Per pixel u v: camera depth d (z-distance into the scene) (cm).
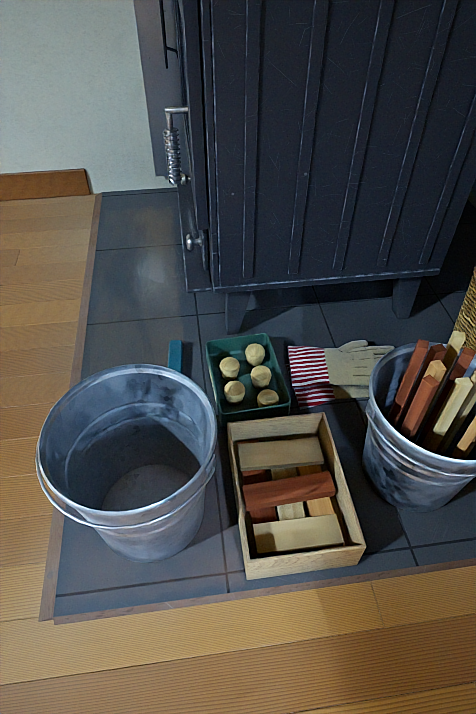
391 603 73.9
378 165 83.0
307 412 97.1
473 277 91.7
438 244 97.4
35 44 126.9
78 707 64.9
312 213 88.3
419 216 91.9
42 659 68.7
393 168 83.8
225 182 81.7
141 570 76.1
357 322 115.2
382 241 94.6
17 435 94.7
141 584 74.6
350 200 86.8
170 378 72.7
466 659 68.8
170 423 79.6
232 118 74.1
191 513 70.4
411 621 72.2
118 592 73.8
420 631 71.2
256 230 89.4
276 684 66.7
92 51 129.8
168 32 126.4
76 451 73.0
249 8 63.5
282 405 92.4
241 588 74.3
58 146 146.8
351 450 91.1
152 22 124.3
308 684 66.7
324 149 79.7
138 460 86.7
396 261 99.3
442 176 86.2
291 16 65.2
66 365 107.3
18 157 147.6
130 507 82.8
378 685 66.7
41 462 62.4
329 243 93.7
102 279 126.3
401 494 79.2
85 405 72.3
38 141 144.9
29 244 139.3
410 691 66.2
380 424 72.5
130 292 122.7
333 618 72.5
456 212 92.3
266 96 72.4
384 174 84.4
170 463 87.7
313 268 97.8
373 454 79.8
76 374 104.6
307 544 75.4
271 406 92.0
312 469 85.8
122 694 65.9
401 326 114.3
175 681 67.0
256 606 73.6
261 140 77.2
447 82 74.3
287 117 75.1
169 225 144.0
